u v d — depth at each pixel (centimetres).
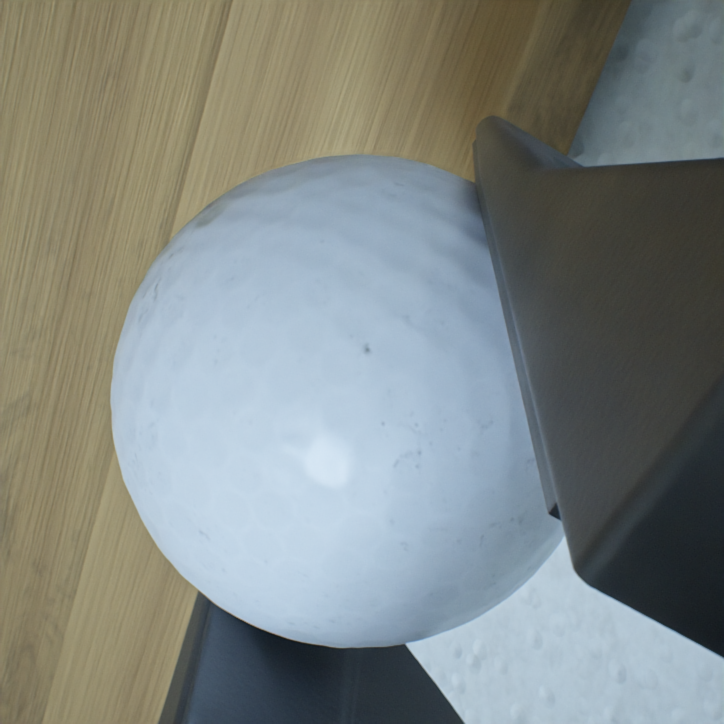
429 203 13.1
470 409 12.4
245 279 12.7
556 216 10.5
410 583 12.8
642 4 24.6
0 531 33.8
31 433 32.4
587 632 27.5
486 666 29.8
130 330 13.6
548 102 23.3
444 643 30.7
